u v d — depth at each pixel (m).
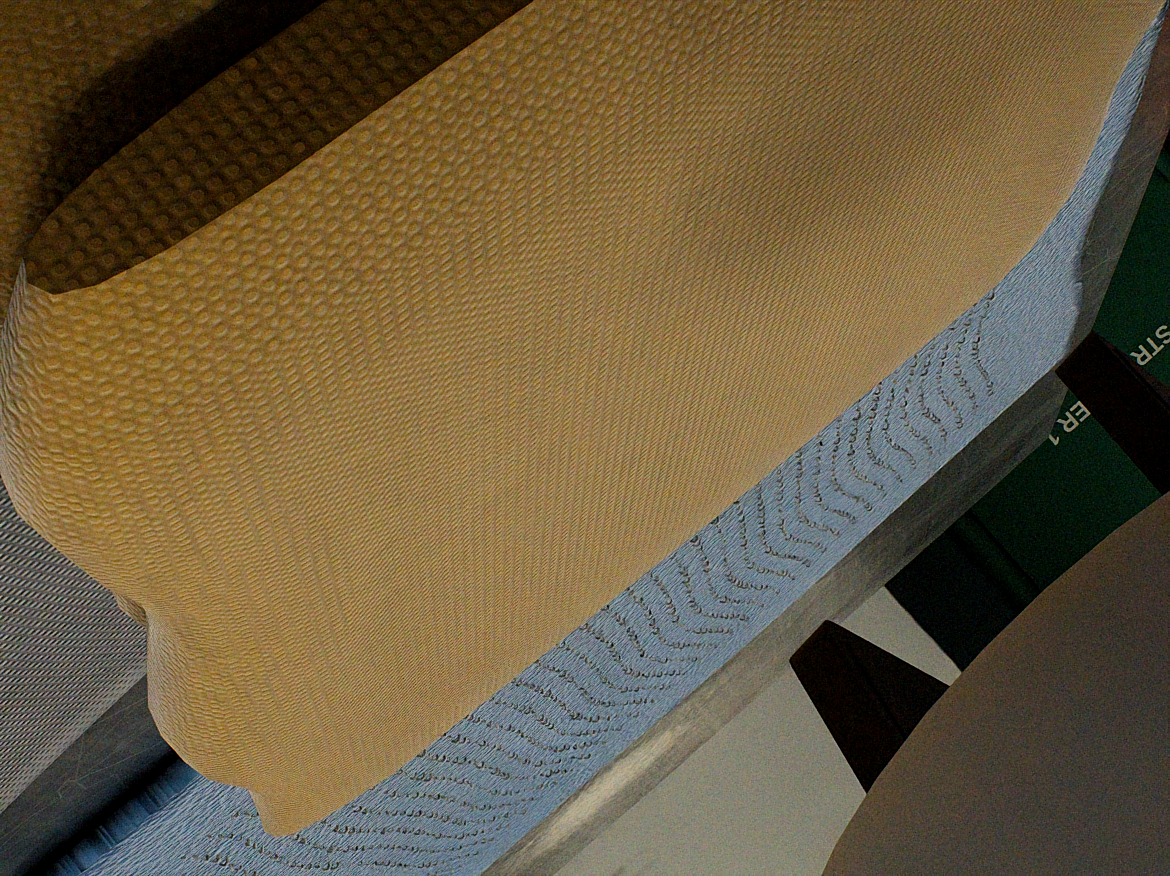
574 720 0.597
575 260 0.177
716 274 0.208
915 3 0.185
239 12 0.148
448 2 0.143
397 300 0.157
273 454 0.163
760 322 0.235
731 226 0.199
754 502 0.527
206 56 0.149
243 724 0.226
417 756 0.482
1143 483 2.622
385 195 0.146
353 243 0.148
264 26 0.151
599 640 0.527
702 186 0.184
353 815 0.485
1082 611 0.122
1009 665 0.124
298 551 0.187
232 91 0.140
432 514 0.206
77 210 0.136
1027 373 0.679
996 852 0.117
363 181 0.144
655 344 0.213
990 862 0.117
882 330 0.286
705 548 0.530
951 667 2.358
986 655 0.127
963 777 0.122
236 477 0.163
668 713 0.754
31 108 0.144
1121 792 0.113
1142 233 2.653
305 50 0.141
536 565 0.252
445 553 0.220
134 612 0.239
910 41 0.193
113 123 0.149
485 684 0.287
